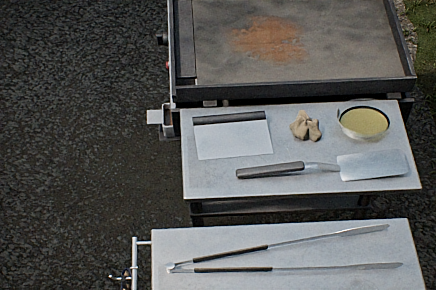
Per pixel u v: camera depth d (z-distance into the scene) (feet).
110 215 8.299
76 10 10.441
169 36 6.201
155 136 8.993
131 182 8.575
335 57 5.878
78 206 8.383
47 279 7.818
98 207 8.369
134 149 8.875
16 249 8.052
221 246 4.776
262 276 4.636
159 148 8.877
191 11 6.332
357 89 5.627
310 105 5.624
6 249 8.054
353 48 5.936
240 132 5.434
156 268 4.687
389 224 4.853
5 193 8.515
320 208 7.336
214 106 5.647
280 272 4.651
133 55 9.862
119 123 9.133
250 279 4.625
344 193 5.148
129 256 7.969
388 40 5.985
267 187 5.163
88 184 8.570
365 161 5.251
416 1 10.428
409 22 10.151
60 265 7.918
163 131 6.281
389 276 4.619
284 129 5.483
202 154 5.341
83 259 7.958
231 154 5.339
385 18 6.147
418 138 8.892
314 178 5.202
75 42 10.039
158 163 8.738
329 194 5.151
